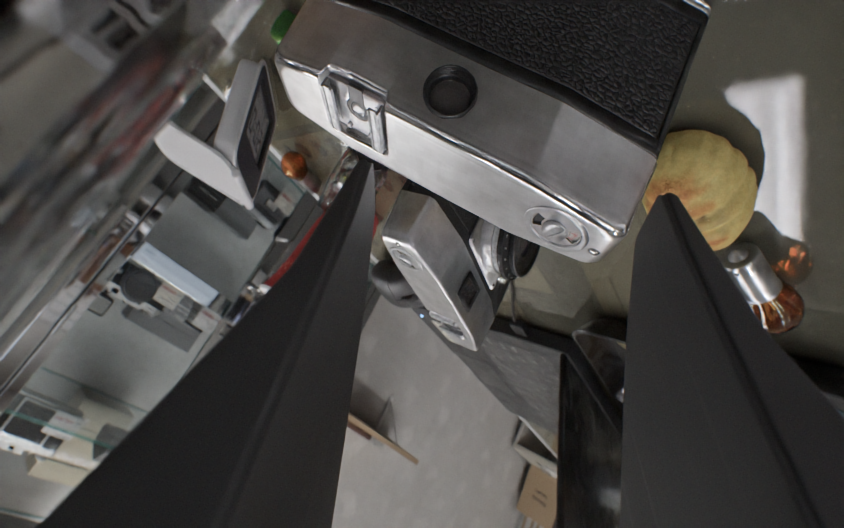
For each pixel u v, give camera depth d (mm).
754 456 55
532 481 2692
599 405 453
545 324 412
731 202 170
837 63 137
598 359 361
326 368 72
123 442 50
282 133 389
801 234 191
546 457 2873
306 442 67
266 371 56
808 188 173
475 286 239
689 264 70
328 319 69
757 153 172
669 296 75
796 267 206
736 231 177
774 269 213
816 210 178
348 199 77
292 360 57
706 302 65
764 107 157
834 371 236
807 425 54
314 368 65
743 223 176
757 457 54
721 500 60
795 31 136
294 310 62
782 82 148
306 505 72
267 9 262
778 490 51
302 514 71
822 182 168
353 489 1797
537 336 415
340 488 1748
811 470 50
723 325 63
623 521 87
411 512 2066
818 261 197
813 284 209
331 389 77
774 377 57
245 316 61
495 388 658
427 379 2055
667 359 74
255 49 304
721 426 61
